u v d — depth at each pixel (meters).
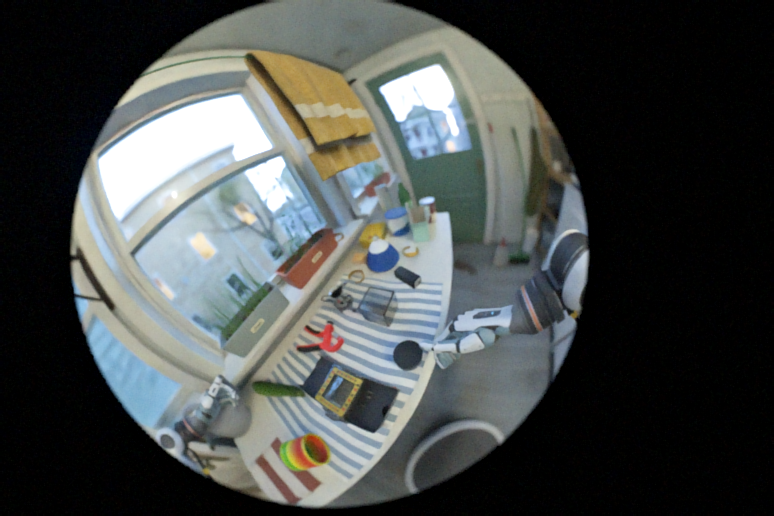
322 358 0.290
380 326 0.350
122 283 0.108
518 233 0.684
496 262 0.794
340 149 0.234
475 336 0.093
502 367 0.289
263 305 0.358
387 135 1.052
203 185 0.320
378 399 0.164
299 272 0.447
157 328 0.167
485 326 0.089
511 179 0.518
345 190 0.693
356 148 0.287
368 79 0.680
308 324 0.477
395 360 0.221
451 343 0.119
